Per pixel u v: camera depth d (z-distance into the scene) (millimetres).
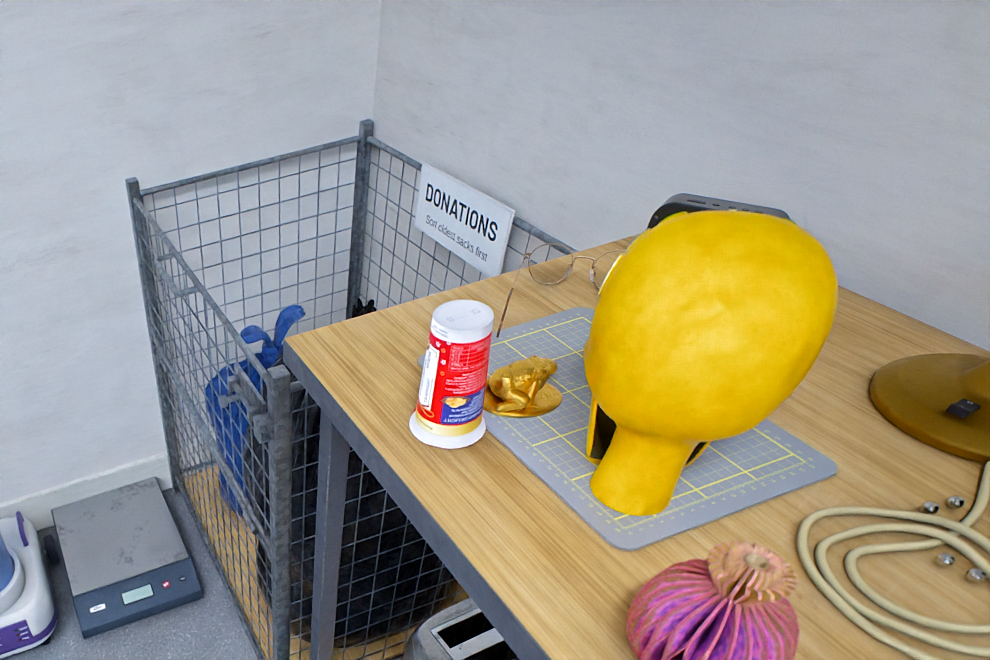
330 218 1628
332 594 1030
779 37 731
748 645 382
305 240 1611
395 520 1196
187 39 1297
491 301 782
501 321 723
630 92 910
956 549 485
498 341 721
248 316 1728
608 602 488
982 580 459
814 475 543
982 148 607
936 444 548
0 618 1524
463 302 576
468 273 1337
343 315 1819
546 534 538
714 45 795
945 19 607
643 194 933
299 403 1158
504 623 504
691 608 405
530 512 555
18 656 1643
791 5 713
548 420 626
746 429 448
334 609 1058
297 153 1466
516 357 698
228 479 1292
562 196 1066
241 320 1729
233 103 1395
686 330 416
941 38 613
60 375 1665
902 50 640
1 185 1355
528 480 581
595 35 936
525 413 629
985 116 600
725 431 446
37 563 1632
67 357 1640
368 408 674
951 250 646
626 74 909
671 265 425
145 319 1642
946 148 629
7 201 1377
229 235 1574
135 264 1547
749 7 750
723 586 382
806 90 721
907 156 657
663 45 851
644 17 865
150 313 1576
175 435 1732
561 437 608
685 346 418
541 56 1031
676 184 885
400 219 1510
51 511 1882
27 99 1276
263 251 1627
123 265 1539
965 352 627
